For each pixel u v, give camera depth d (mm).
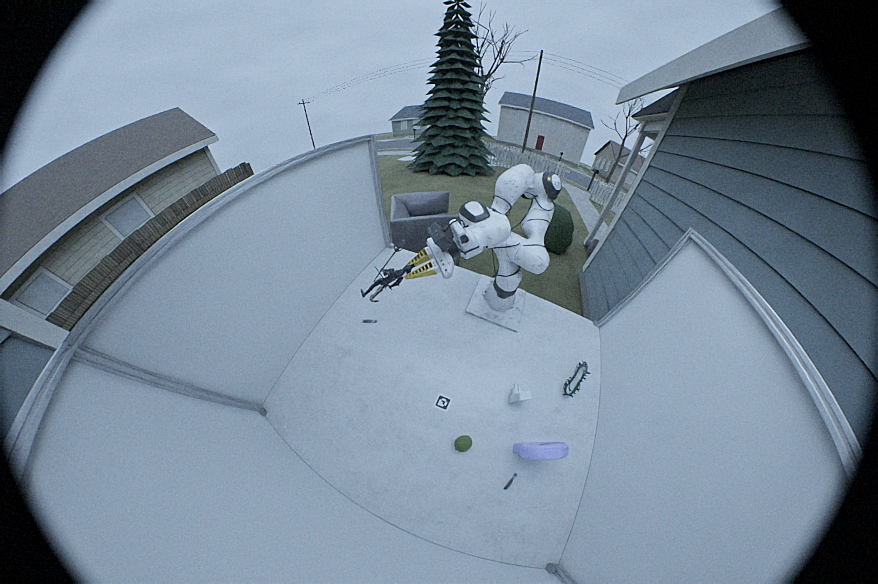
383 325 859
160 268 145
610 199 1830
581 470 405
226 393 375
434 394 673
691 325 236
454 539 299
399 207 1681
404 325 861
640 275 880
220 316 346
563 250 2393
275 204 427
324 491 350
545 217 598
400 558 194
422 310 912
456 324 867
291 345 706
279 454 377
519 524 314
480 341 813
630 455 271
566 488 372
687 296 268
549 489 386
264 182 351
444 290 988
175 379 192
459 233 451
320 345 779
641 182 836
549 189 535
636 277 925
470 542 288
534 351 773
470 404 646
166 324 175
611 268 1324
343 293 974
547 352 766
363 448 522
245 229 360
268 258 485
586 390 626
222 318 355
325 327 840
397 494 417
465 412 627
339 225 766
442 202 1963
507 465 480
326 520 231
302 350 754
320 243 704
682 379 219
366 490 415
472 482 449
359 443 533
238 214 318
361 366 733
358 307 918
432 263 528
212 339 323
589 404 582
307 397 620
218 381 345
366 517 323
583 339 793
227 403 360
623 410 412
